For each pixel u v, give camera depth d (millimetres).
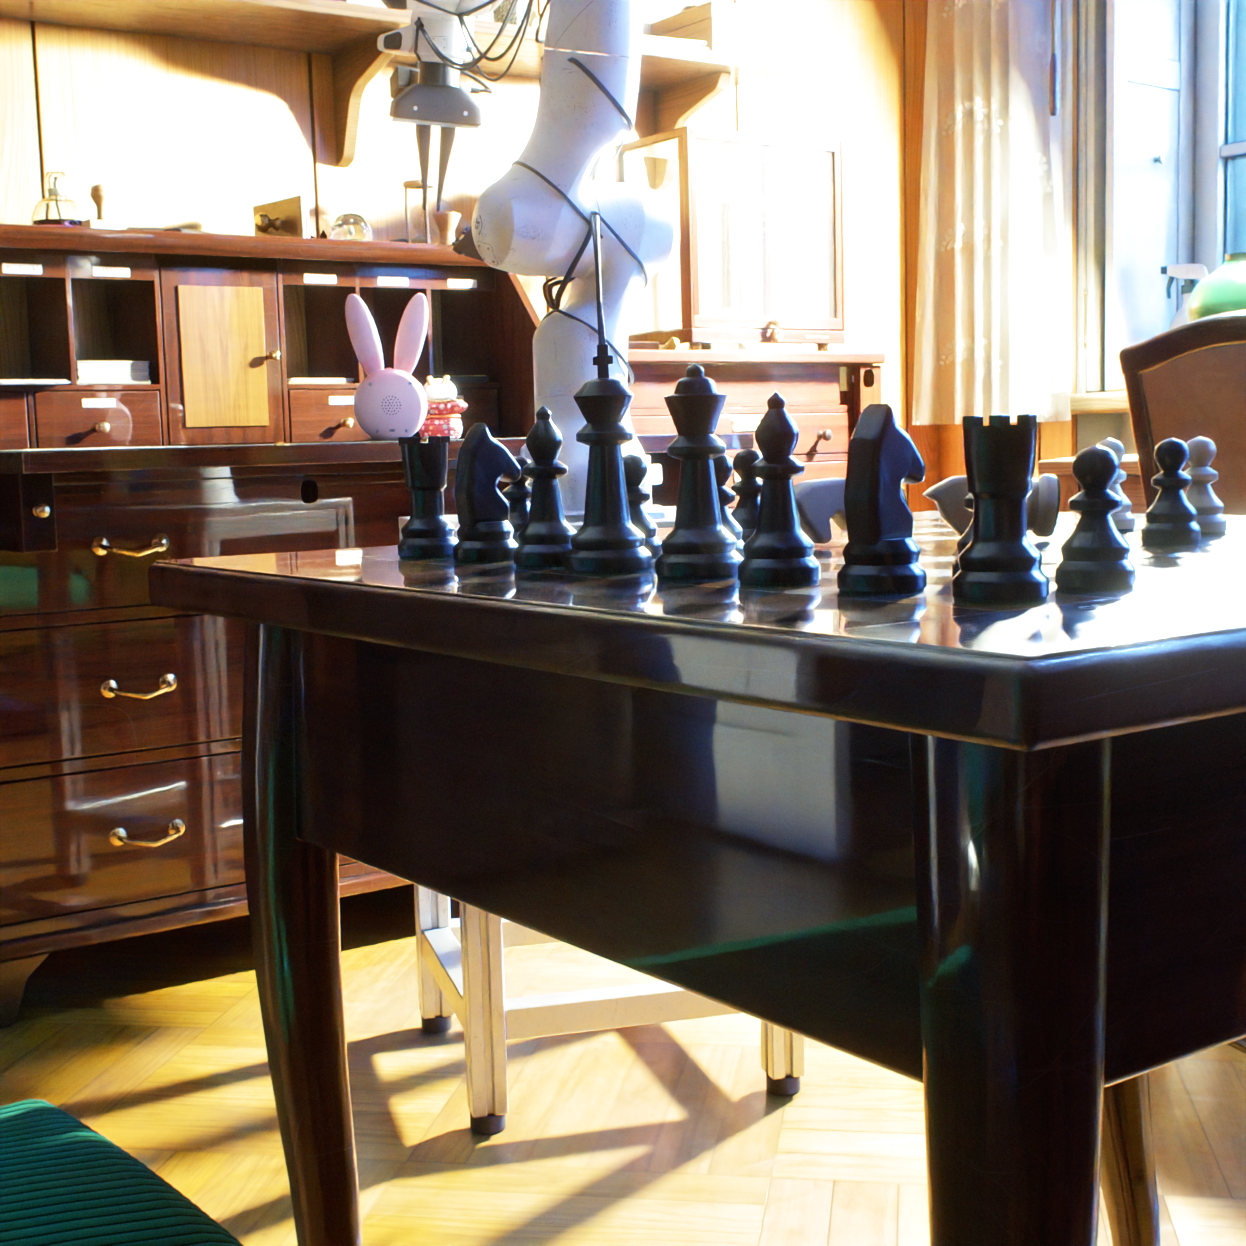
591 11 1910
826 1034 517
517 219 1941
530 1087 2056
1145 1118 1185
